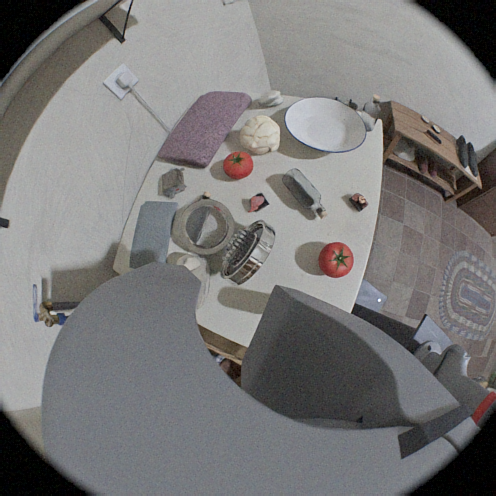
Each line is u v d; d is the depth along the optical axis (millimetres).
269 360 70
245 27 490
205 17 295
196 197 382
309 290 305
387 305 954
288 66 827
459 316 726
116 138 362
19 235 178
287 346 64
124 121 357
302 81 925
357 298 1003
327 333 51
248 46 615
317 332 54
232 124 373
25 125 100
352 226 303
